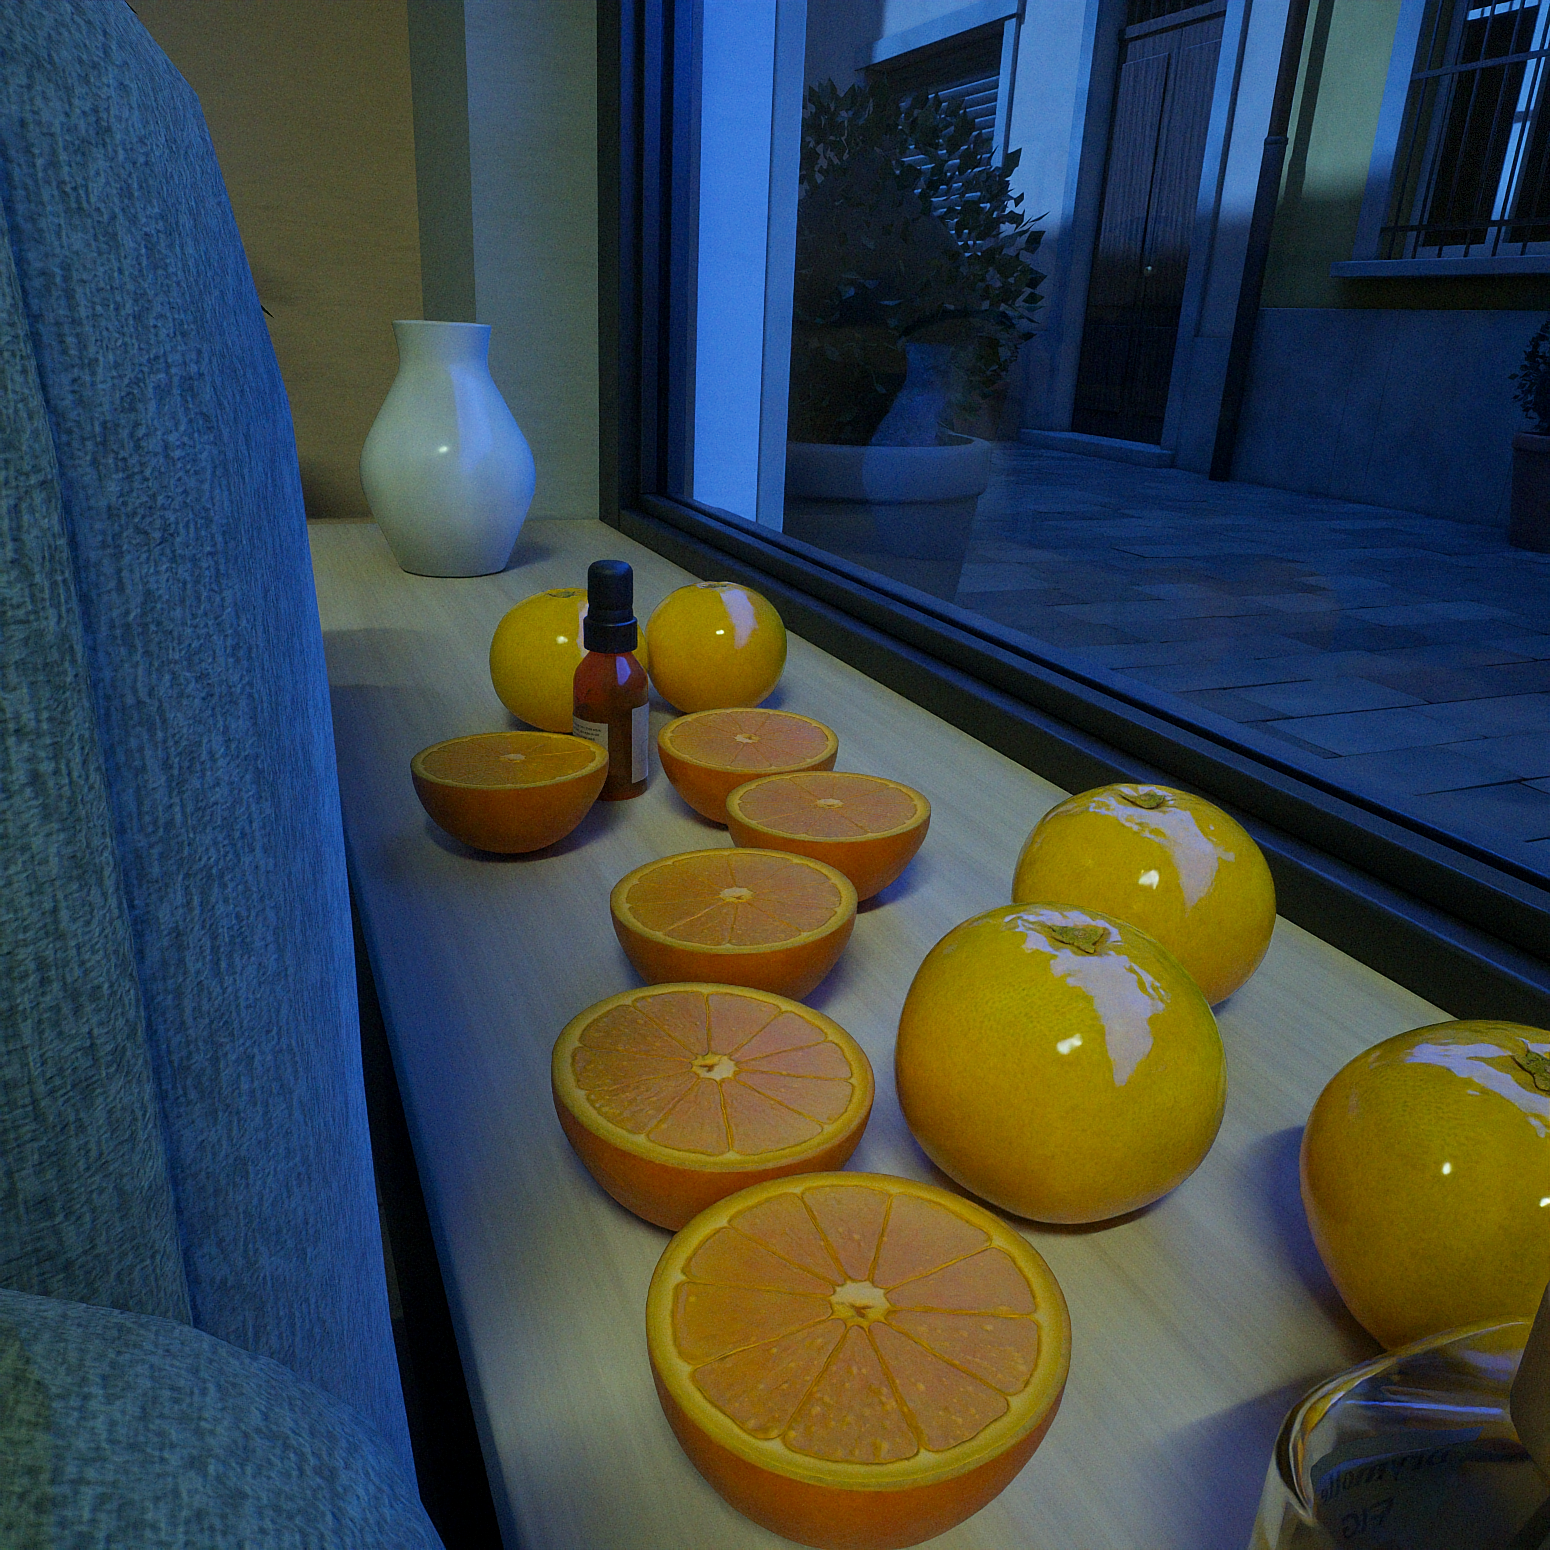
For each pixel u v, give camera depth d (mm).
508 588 935
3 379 88
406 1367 804
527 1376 243
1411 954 406
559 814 453
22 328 90
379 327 1450
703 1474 197
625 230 1120
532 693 583
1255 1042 372
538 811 446
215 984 120
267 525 127
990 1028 265
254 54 1312
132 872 109
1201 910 342
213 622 113
